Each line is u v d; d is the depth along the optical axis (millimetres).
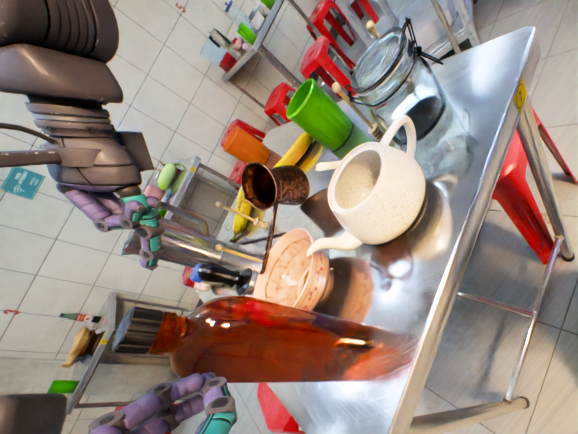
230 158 2726
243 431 1715
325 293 408
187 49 2327
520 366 697
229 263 716
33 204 1937
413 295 306
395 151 306
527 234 808
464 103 360
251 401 1773
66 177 189
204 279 533
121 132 211
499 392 893
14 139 1823
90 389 2324
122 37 2057
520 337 909
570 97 1089
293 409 367
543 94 1172
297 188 516
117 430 121
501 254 1048
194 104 2439
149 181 2341
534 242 838
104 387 2386
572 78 1112
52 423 72
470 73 373
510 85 321
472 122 339
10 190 1855
